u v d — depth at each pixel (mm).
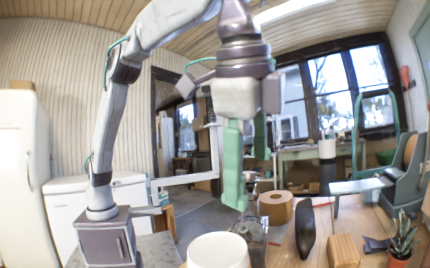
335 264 127
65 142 1137
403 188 111
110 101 248
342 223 241
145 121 2059
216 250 145
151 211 468
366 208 232
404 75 776
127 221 368
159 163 5018
